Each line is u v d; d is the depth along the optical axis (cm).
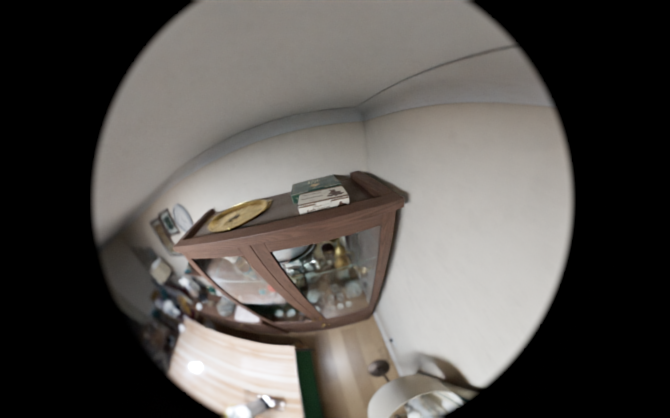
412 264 50.9
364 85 28.8
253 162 65.5
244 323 78.9
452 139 21.6
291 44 8.6
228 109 21.8
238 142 57.2
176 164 33.6
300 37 7.5
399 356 52.0
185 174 51.9
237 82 13.0
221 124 28.8
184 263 80.6
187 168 50.2
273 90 22.8
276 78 17.6
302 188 61.7
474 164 17.2
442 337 19.7
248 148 61.4
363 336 105.9
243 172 66.2
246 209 62.7
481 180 16.1
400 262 62.5
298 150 68.9
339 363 71.7
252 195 73.3
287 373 34.0
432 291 34.9
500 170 10.3
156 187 35.7
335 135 69.4
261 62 10.6
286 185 75.8
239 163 63.4
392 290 75.3
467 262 20.6
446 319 22.3
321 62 15.3
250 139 59.0
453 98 15.2
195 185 58.5
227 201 70.3
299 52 11.0
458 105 15.2
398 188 54.9
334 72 20.1
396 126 43.1
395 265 68.9
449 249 28.7
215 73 7.4
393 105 38.3
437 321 26.8
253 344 55.2
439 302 29.3
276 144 64.7
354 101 46.7
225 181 65.0
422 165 36.6
